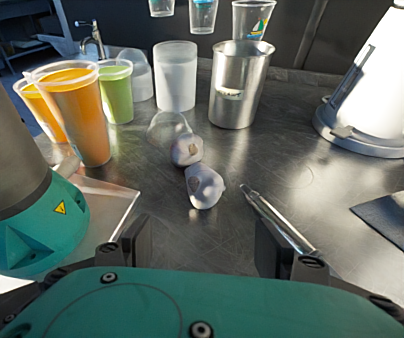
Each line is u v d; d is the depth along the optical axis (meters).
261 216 0.303
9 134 0.176
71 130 0.329
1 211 0.194
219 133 0.456
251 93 0.410
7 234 0.207
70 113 0.306
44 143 0.456
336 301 0.057
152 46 0.823
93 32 0.839
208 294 0.058
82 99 0.298
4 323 0.068
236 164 0.384
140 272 0.070
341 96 0.397
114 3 0.794
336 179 0.348
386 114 0.348
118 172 0.381
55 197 0.234
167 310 0.051
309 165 0.374
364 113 0.366
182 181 0.359
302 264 0.086
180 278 0.066
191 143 0.360
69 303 0.056
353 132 0.389
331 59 0.584
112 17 0.832
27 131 0.204
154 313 0.050
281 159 0.388
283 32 0.600
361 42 0.536
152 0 0.548
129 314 0.050
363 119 0.370
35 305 0.056
